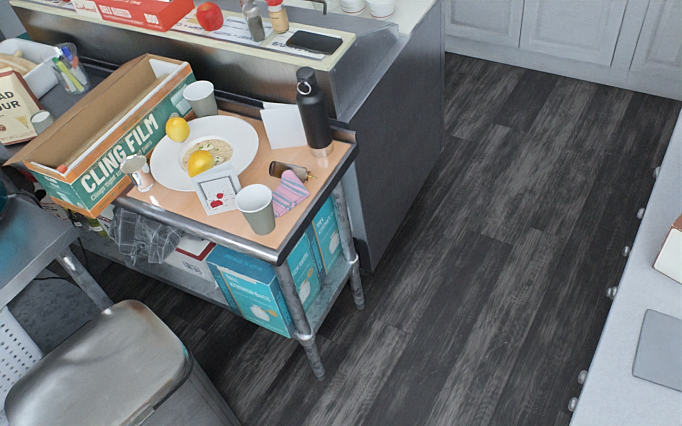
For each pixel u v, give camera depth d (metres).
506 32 2.926
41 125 1.655
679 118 1.356
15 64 1.885
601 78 2.843
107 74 1.932
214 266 1.629
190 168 1.468
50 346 1.794
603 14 2.597
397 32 1.798
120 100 1.670
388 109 1.819
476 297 2.145
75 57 1.876
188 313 2.267
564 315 2.051
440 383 1.943
